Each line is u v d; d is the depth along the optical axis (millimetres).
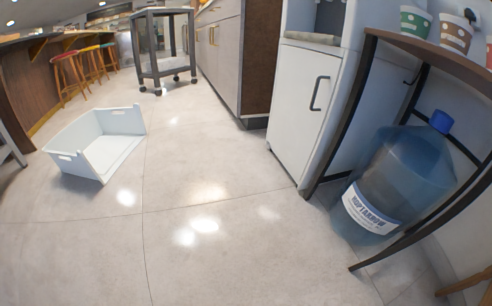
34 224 452
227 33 740
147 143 892
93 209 565
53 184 635
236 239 525
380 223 367
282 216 591
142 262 441
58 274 333
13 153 596
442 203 374
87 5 2578
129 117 869
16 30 1290
